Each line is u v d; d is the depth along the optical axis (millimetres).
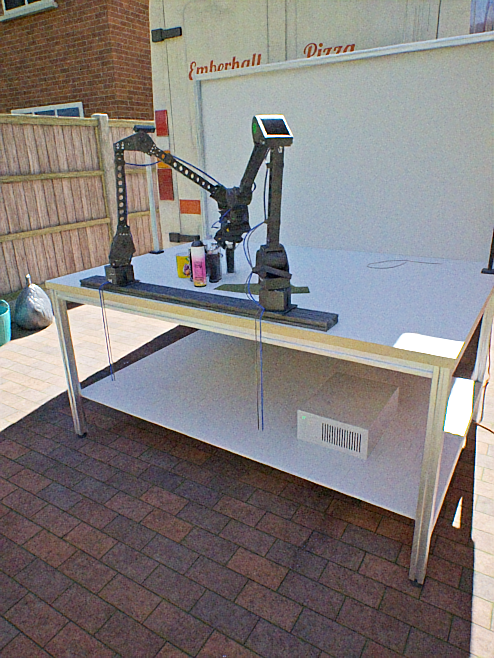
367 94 2225
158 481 2030
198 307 1651
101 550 1684
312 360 2596
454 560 1596
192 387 2340
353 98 2264
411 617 1408
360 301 1673
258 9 2639
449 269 2064
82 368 3140
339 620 1406
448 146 2106
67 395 2790
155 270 2219
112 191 4761
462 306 1586
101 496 1952
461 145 2078
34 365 3210
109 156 4660
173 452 2224
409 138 2184
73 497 1951
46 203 4217
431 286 1823
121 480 2044
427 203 2227
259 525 1773
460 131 2063
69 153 4338
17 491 1997
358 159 2339
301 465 1735
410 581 1518
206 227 2970
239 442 1884
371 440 1763
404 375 2392
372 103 2225
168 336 3644
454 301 1640
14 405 2696
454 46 1981
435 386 1265
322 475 1678
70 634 1391
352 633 1367
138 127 2340
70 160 4359
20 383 2959
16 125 3871
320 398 1931
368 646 1330
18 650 1350
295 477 2027
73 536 1750
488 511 1804
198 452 2218
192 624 1409
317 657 1306
